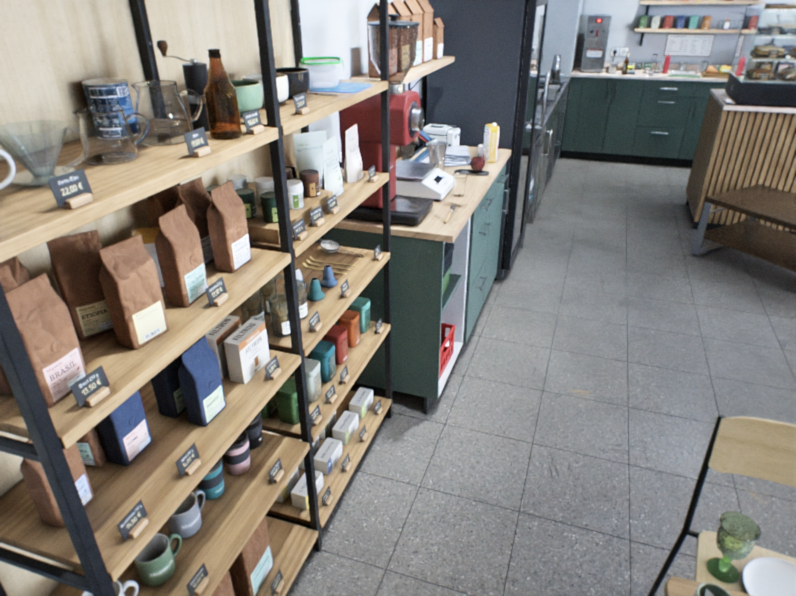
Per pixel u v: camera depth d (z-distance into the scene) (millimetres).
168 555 1388
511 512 2241
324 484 2209
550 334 3371
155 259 1317
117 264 1054
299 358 1667
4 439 939
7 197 922
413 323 2533
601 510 2249
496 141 3143
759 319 3514
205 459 1308
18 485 1245
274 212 1568
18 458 1247
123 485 1243
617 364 3105
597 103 6317
